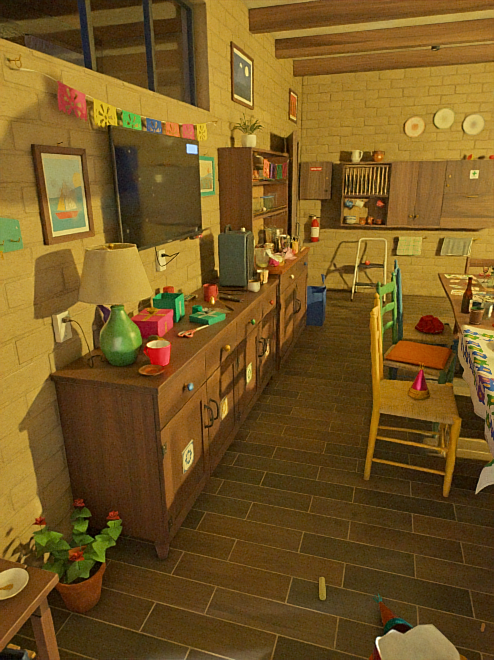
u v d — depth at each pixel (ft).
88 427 6.124
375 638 5.443
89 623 5.672
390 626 5.118
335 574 6.326
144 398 5.704
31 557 5.915
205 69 10.087
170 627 5.610
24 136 5.240
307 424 10.173
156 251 8.086
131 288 5.704
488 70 17.687
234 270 10.350
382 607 5.591
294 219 15.626
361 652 5.285
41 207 5.542
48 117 5.580
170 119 8.577
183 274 9.678
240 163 10.883
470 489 8.002
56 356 6.058
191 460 6.910
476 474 8.400
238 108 12.147
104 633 5.545
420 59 16.550
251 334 9.537
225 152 10.906
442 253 19.908
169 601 5.954
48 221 5.629
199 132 9.875
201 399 7.088
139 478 6.141
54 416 6.123
